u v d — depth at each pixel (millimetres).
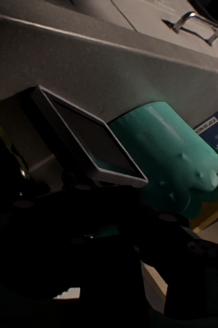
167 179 466
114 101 456
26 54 302
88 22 355
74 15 343
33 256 163
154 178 468
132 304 91
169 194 460
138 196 239
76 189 225
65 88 372
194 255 195
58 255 219
